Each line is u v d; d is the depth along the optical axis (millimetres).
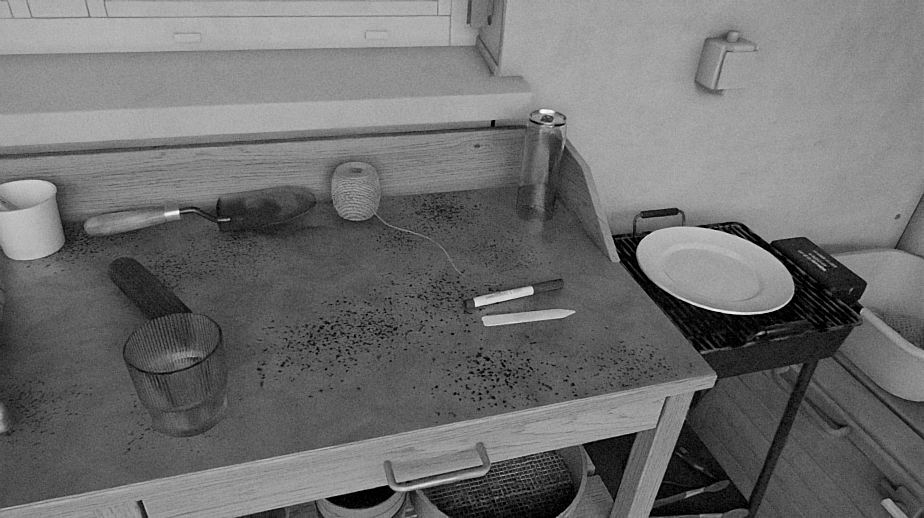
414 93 913
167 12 888
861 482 1113
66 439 573
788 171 1277
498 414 632
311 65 934
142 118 813
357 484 655
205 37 920
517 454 708
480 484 977
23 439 570
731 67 1032
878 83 1218
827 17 1099
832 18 1103
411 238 896
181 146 868
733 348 869
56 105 790
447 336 726
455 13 1007
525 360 701
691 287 965
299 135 938
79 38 874
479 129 987
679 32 1030
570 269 857
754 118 1175
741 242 1061
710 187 1238
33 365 647
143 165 858
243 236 873
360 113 895
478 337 728
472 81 958
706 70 1057
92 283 765
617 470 1261
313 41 967
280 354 684
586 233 939
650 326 765
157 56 901
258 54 939
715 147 1186
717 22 1040
